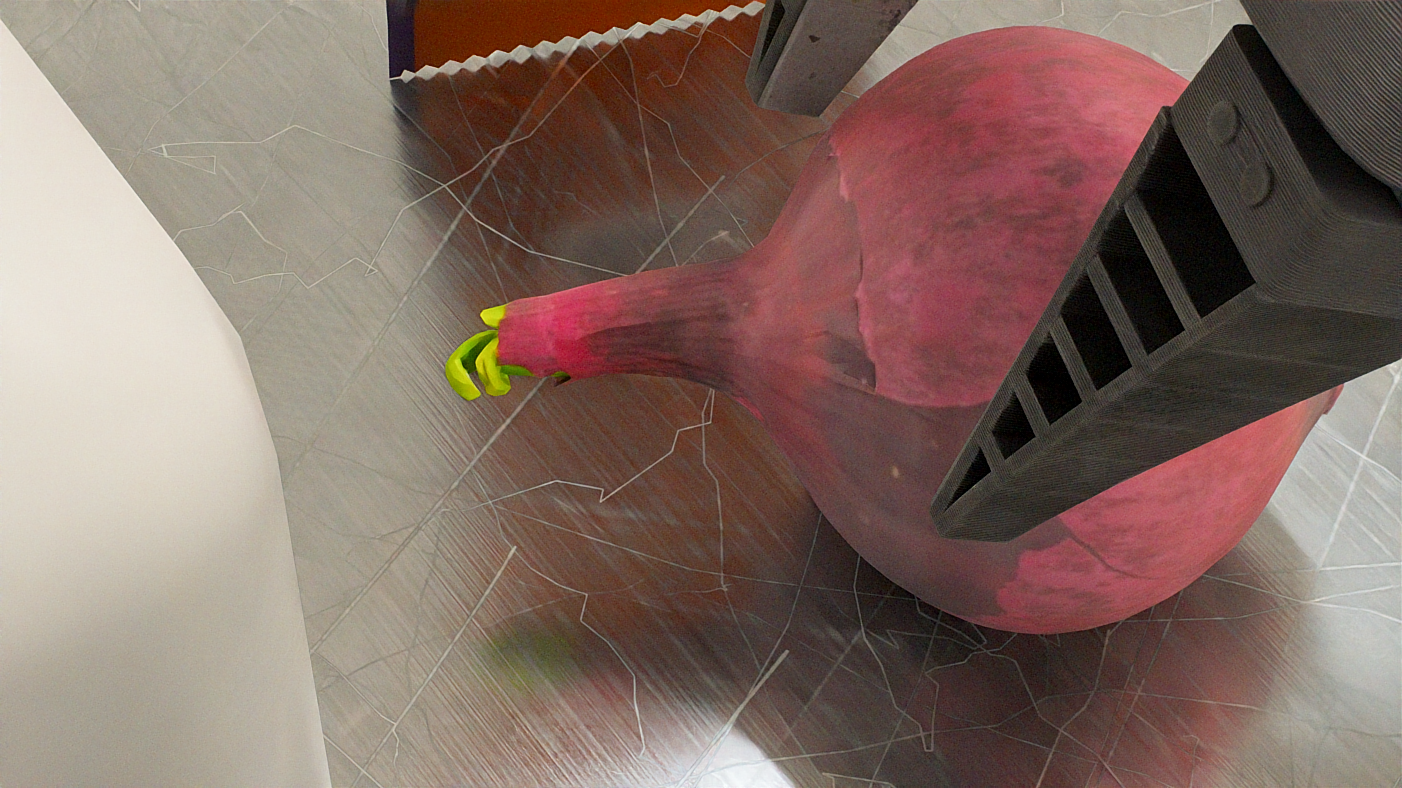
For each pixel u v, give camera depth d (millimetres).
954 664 426
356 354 460
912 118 396
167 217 477
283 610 238
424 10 483
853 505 402
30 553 213
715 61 496
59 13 504
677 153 484
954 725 420
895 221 389
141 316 220
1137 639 429
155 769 231
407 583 435
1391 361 342
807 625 430
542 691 424
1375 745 418
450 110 490
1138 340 340
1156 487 386
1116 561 393
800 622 431
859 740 419
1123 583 396
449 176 481
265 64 496
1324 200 313
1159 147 336
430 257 471
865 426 392
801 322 398
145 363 218
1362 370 343
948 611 412
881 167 394
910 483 391
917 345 385
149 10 504
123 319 219
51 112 234
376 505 443
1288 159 318
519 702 423
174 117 489
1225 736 419
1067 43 401
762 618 431
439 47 491
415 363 459
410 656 428
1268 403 350
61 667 218
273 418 453
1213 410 350
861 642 429
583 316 409
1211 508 393
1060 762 417
